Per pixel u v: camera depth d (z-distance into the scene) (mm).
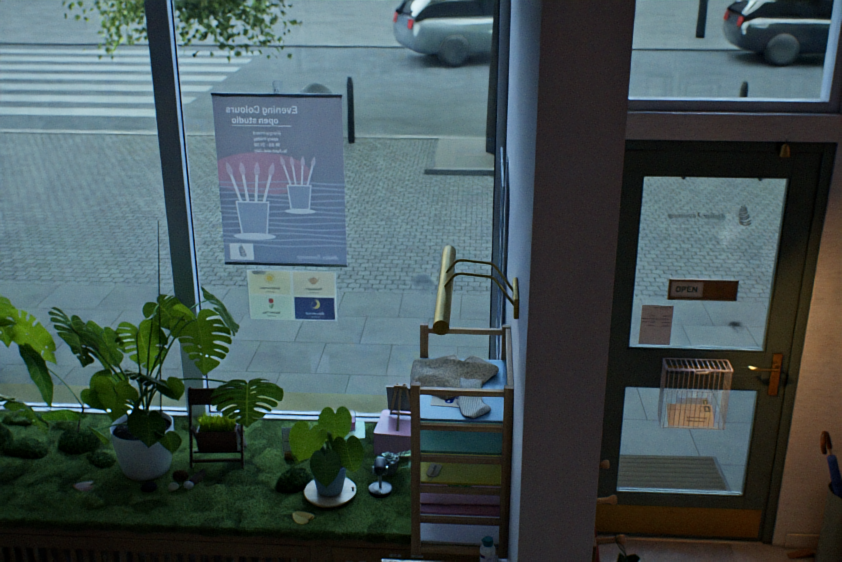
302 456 4122
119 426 4410
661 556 4885
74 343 4372
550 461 2208
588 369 2116
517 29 3168
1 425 4658
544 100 1903
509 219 3564
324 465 4063
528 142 2234
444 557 4024
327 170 4381
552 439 2187
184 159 4414
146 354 4381
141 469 4318
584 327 2079
